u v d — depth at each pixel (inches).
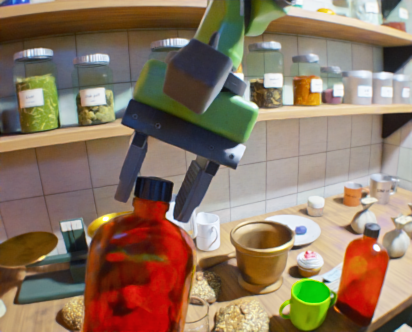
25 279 25.83
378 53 44.06
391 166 47.89
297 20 29.20
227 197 39.64
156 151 34.78
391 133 46.15
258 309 20.86
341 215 38.27
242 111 8.45
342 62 41.53
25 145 21.57
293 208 42.13
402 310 22.76
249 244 27.58
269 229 27.23
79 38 28.71
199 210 38.62
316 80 32.38
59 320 21.64
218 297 24.60
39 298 23.55
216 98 8.23
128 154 8.45
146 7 22.77
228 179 39.04
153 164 35.02
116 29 29.84
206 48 5.05
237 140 8.69
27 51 21.81
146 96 7.88
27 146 21.65
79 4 20.42
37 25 22.87
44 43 27.51
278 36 36.74
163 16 26.36
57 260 25.11
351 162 46.90
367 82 35.55
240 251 23.60
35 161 30.08
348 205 40.83
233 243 24.14
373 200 31.81
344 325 19.37
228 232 36.54
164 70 7.80
